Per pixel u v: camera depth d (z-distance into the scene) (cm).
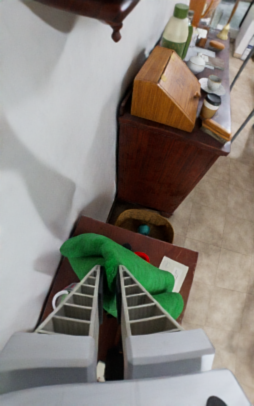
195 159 75.5
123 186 118.5
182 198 109.2
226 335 113.1
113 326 50.4
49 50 21.7
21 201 29.2
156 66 55.8
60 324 6.7
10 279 31.1
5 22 15.6
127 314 7.3
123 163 95.0
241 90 225.9
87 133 48.2
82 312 7.5
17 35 16.9
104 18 14.5
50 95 26.6
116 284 11.0
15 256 31.4
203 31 100.4
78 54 28.6
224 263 133.7
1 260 27.2
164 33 61.5
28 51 18.7
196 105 65.2
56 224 47.5
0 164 21.7
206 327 114.9
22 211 30.4
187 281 57.2
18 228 30.4
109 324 50.5
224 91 76.9
